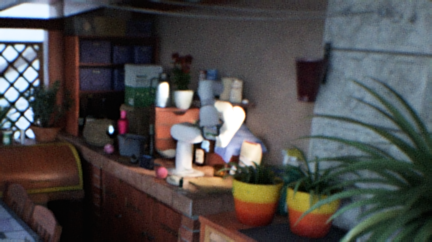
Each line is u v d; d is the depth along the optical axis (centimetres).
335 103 208.3
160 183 361.0
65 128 519.6
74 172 459.2
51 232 331.6
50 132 466.6
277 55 377.8
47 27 484.8
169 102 435.0
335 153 211.4
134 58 502.7
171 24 486.2
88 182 473.7
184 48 473.5
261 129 401.4
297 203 195.7
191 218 336.9
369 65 193.8
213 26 434.9
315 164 202.1
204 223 217.7
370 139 196.8
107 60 491.6
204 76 433.5
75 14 479.0
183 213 344.1
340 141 188.5
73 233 475.1
